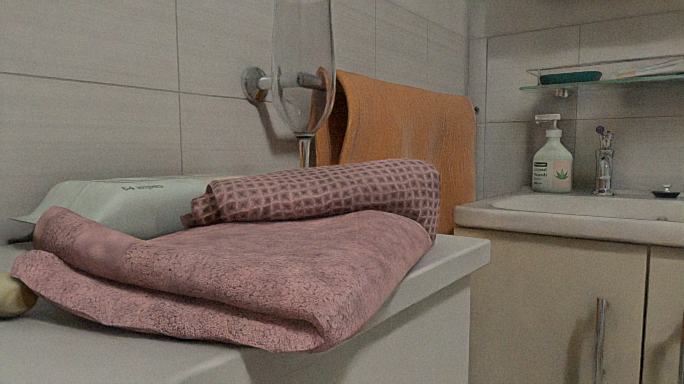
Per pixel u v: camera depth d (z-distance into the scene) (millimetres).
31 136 415
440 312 371
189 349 189
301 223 317
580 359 695
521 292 737
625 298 655
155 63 505
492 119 1156
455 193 894
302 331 183
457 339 402
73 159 444
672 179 957
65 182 399
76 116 444
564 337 706
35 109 416
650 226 619
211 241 256
